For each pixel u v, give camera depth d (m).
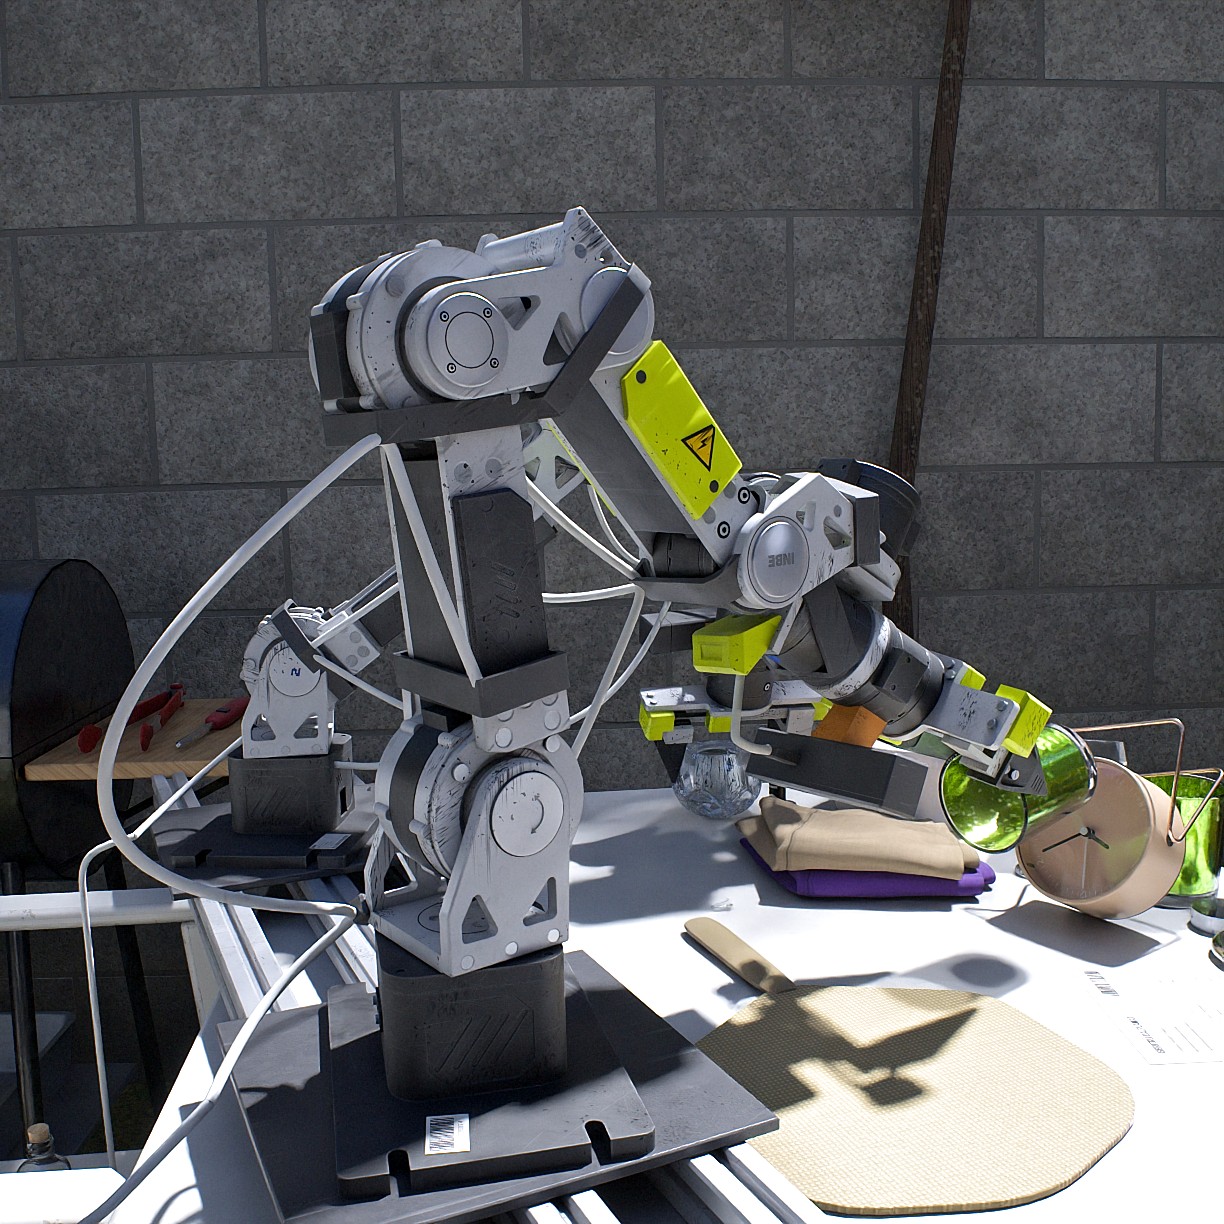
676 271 1.865
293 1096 0.534
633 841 0.997
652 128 1.835
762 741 0.719
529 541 0.513
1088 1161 0.522
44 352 1.844
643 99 1.829
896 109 1.845
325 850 0.848
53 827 1.329
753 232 1.861
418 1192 0.461
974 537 1.936
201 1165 0.542
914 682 0.658
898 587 1.870
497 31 1.808
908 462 1.846
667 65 1.824
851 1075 0.603
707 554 0.591
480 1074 0.517
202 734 1.359
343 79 1.809
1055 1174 0.513
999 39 1.836
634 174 1.843
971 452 1.919
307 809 0.884
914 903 0.844
